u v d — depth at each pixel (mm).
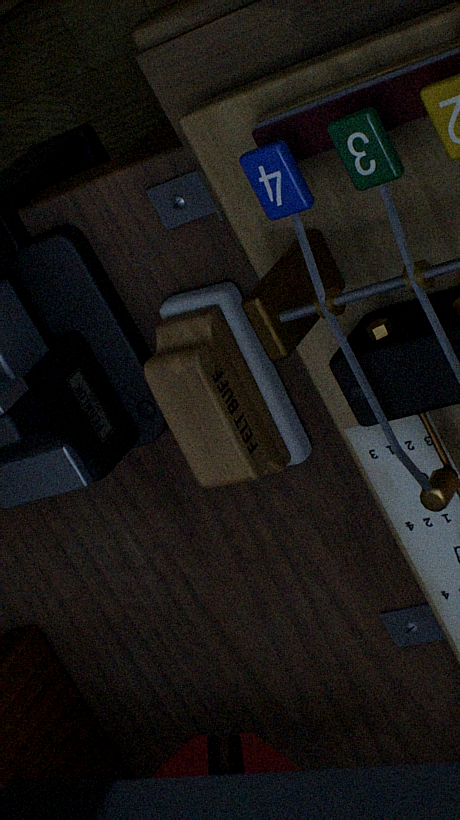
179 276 727
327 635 794
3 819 185
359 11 612
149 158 705
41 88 1528
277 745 843
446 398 608
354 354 616
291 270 618
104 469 738
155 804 214
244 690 833
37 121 1548
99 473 736
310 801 212
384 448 676
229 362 707
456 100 542
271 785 219
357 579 770
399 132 606
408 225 623
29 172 756
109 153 1533
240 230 653
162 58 654
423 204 616
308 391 729
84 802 197
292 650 807
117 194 719
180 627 829
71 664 874
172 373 697
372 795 213
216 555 797
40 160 765
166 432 772
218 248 712
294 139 603
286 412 727
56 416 722
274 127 604
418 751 807
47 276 741
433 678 780
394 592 765
